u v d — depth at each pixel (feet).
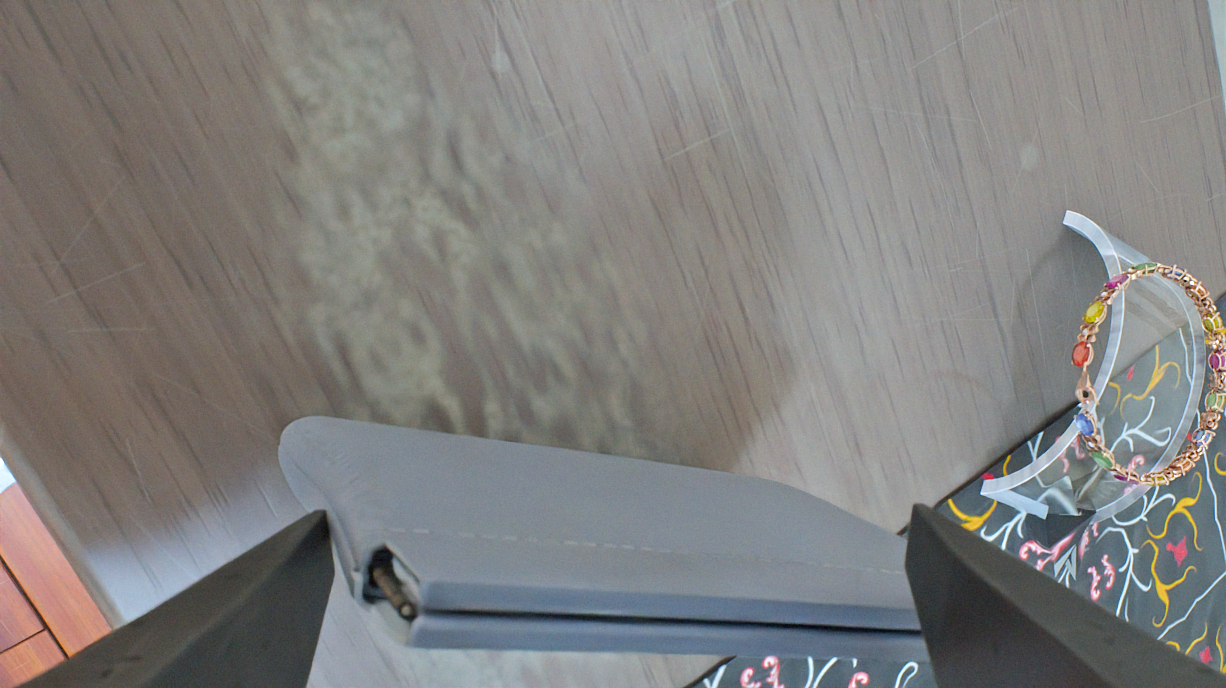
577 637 0.329
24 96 0.502
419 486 0.399
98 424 0.536
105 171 0.523
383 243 0.597
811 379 0.768
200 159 0.544
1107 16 0.878
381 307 0.601
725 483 0.571
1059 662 0.292
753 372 0.740
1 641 2.816
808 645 0.378
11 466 0.522
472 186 0.619
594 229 0.663
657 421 0.705
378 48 0.582
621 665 0.715
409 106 0.595
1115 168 0.908
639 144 0.672
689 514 0.468
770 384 0.749
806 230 0.748
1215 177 0.981
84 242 0.522
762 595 0.368
